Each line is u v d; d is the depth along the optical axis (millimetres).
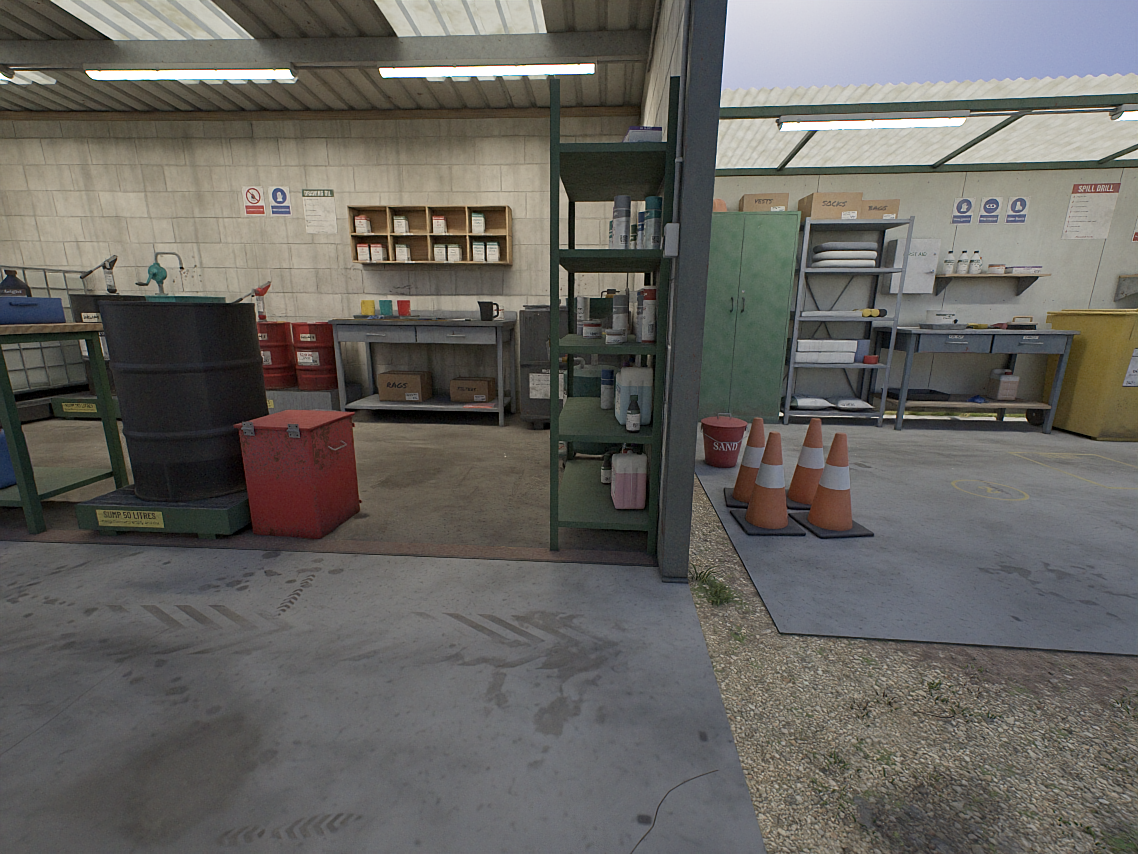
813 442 2678
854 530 2390
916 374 4883
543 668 1492
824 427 4522
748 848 1009
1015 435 4295
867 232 4637
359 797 1104
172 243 4949
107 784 1138
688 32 1599
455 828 1041
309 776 1153
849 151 4263
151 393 2218
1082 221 4496
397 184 4669
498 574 2009
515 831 1035
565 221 4633
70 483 2530
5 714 1331
